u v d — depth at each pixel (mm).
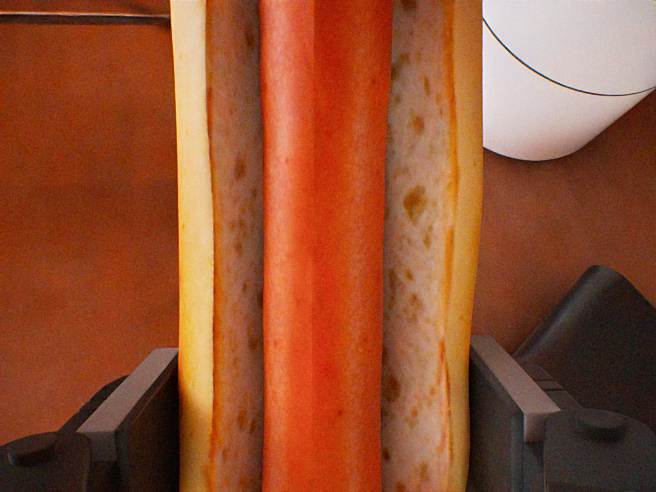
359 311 81
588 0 127
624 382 154
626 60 138
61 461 63
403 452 94
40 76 177
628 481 55
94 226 165
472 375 94
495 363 91
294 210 79
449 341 88
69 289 159
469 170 85
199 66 78
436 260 88
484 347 99
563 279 184
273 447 85
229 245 85
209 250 83
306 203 78
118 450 73
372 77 77
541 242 187
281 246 81
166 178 173
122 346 156
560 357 152
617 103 158
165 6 192
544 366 151
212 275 83
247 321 91
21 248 160
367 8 74
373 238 83
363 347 82
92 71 180
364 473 84
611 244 191
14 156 168
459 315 90
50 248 161
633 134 207
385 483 96
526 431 74
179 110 83
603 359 154
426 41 83
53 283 158
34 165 168
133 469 74
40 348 153
